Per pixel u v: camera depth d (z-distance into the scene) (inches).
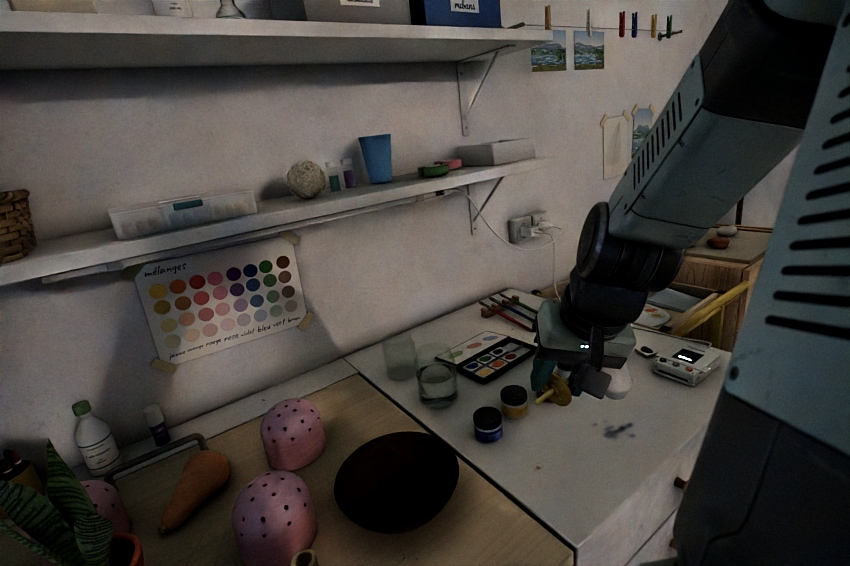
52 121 27.40
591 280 15.84
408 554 21.58
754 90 8.43
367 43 30.72
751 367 4.69
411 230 44.81
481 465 26.65
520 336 41.98
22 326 28.41
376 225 42.31
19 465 27.70
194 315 34.21
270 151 35.33
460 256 49.38
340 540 22.80
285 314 38.52
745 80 8.33
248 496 21.71
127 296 31.47
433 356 40.28
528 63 49.90
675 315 47.41
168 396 34.32
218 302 35.07
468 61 45.00
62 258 21.91
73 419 30.97
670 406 29.73
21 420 29.28
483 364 37.16
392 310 45.31
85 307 30.16
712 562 4.07
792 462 3.84
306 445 28.12
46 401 29.88
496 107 48.35
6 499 18.87
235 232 26.44
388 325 45.37
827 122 4.63
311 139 37.08
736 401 4.83
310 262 39.09
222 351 36.08
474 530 22.42
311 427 28.35
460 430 29.96
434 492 25.00
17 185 27.01
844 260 3.88
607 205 14.71
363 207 31.63
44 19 19.94
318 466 28.26
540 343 18.43
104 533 18.21
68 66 26.71
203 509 25.95
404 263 45.08
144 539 24.37
